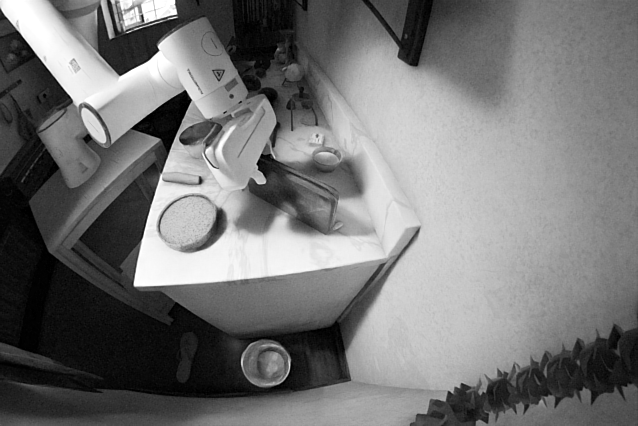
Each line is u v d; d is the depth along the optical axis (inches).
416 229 13.49
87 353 32.23
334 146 24.04
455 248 10.31
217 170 12.13
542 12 2.93
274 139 24.17
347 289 22.14
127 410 12.47
